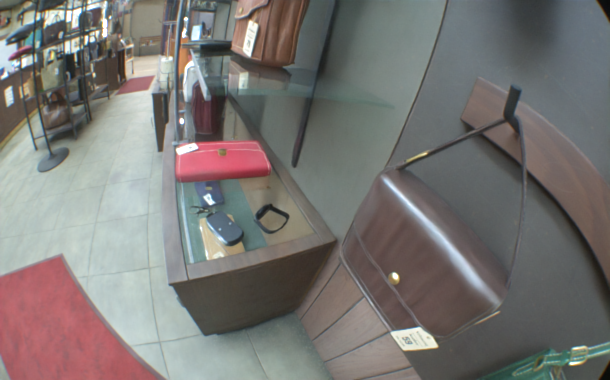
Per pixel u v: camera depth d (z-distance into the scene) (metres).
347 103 0.386
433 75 0.226
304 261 0.476
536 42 0.085
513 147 0.144
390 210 0.207
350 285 0.462
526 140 0.129
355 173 0.401
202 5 1.487
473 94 0.173
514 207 0.161
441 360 0.239
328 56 0.403
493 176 0.183
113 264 0.707
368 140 0.358
